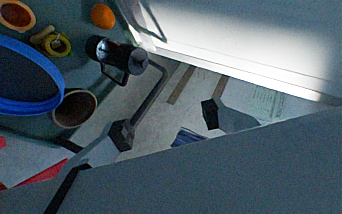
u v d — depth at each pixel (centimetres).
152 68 210.3
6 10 29.2
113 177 5.7
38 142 40.2
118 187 5.3
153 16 53.2
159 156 6.3
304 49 39.4
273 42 41.5
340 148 5.2
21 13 30.4
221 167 5.4
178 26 51.8
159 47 66.4
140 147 208.7
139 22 58.5
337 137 5.6
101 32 48.6
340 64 38.4
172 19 50.5
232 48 49.3
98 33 47.8
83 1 41.1
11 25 28.4
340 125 6.0
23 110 32.5
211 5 40.7
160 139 212.2
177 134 211.0
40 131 42.4
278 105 223.1
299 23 35.0
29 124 39.5
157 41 63.8
